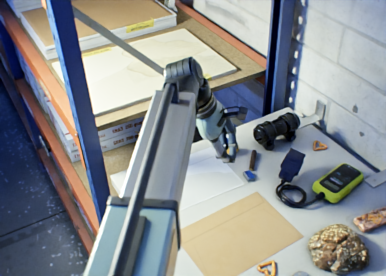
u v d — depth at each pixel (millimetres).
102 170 1153
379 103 1093
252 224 997
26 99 2015
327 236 919
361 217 990
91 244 1922
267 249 944
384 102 1078
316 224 994
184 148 662
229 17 1543
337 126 1253
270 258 927
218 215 1019
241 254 935
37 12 1590
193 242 961
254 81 1543
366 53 1075
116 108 1185
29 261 2041
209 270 907
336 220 1002
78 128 1063
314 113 1321
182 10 1684
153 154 590
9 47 2053
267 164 1149
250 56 1401
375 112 1113
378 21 1013
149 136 672
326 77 1224
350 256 894
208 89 876
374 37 1038
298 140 1221
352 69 1130
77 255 2062
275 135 1161
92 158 1116
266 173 1123
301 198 1056
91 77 1298
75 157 1673
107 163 1675
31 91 2067
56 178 2241
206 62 1353
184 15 1648
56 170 2288
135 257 498
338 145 1202
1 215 2259
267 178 1109
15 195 2365
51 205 2305
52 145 1761
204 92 868
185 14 1654
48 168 2300
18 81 2136
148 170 567
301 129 1258
